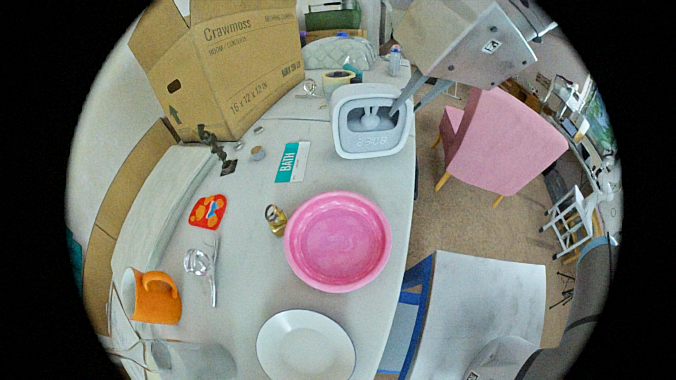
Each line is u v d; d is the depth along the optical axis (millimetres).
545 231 884
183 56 137
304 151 309
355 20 746
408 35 87
